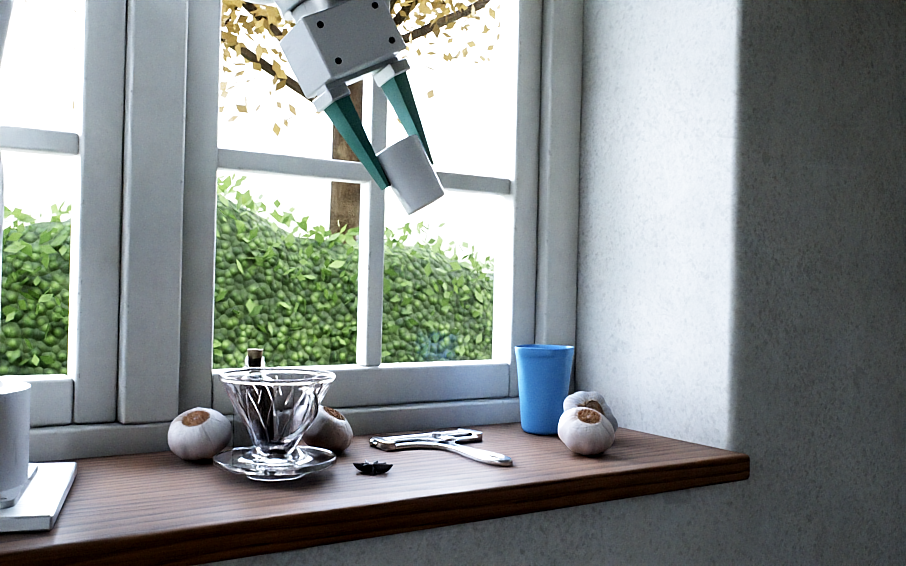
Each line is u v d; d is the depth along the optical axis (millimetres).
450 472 810
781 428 1001
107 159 865
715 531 942
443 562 754
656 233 1059
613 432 912
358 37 802
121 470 785
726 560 953
